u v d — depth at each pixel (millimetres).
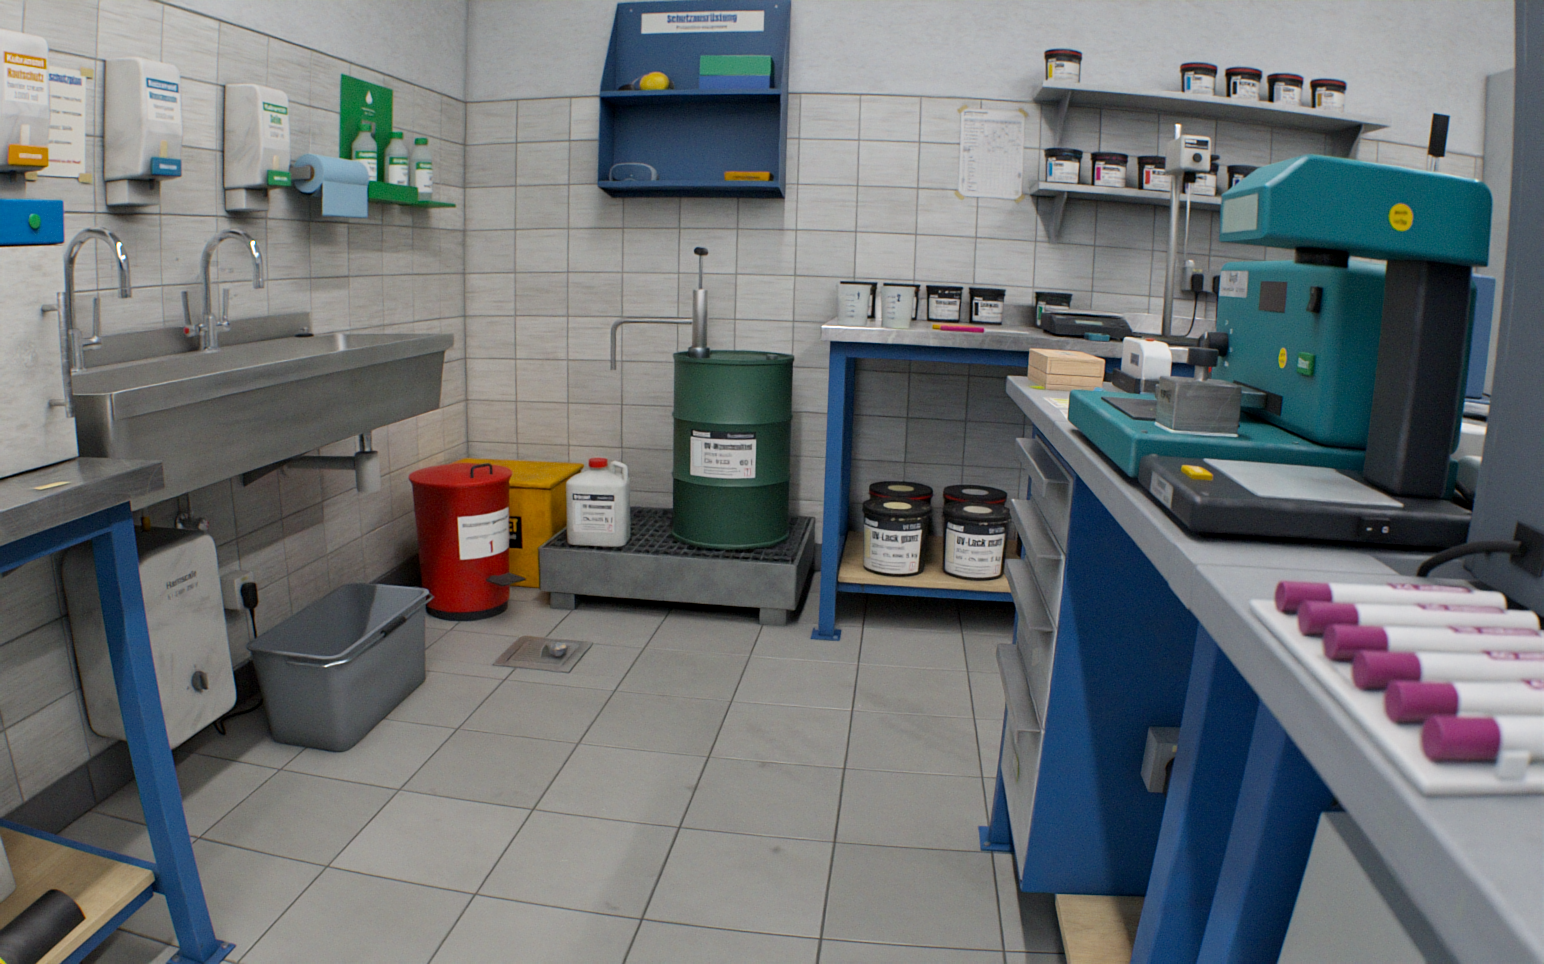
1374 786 316
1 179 1328
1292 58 2867
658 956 1472
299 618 2213
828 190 3184
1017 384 1521
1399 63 2811
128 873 1266
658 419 3449
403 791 1915
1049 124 3039
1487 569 505
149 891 1287
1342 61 2842
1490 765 296
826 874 1714
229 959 1351
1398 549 607
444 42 3021
